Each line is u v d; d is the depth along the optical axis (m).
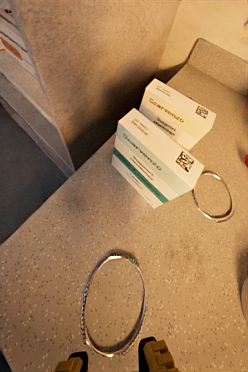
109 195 0.250
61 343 0.161
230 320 0.192
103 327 0.172
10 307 0.168
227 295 0.205
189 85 0.462
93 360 0.158
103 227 0.224
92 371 0.154
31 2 0.167
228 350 0.178
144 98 0.233
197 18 0.462
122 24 0.309
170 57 0.585
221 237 0.243
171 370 0.097
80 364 0.105
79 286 0.186
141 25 0.366
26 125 1.069
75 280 0.189
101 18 0.257
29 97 0.376
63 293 0.181
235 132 0.382
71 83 0.287
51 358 0.155
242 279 0.217
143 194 0.249
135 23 0.342
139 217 0.240
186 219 0.249
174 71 0.607
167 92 0.223
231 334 0.185
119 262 0.205
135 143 0.177
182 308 0.191
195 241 0.234
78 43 0.248
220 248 0.234
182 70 0.503
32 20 0.177
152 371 0.098
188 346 0.174
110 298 0.185
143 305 0.185
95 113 0.429
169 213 0.250
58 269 0.192
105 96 0.420
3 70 0.416
